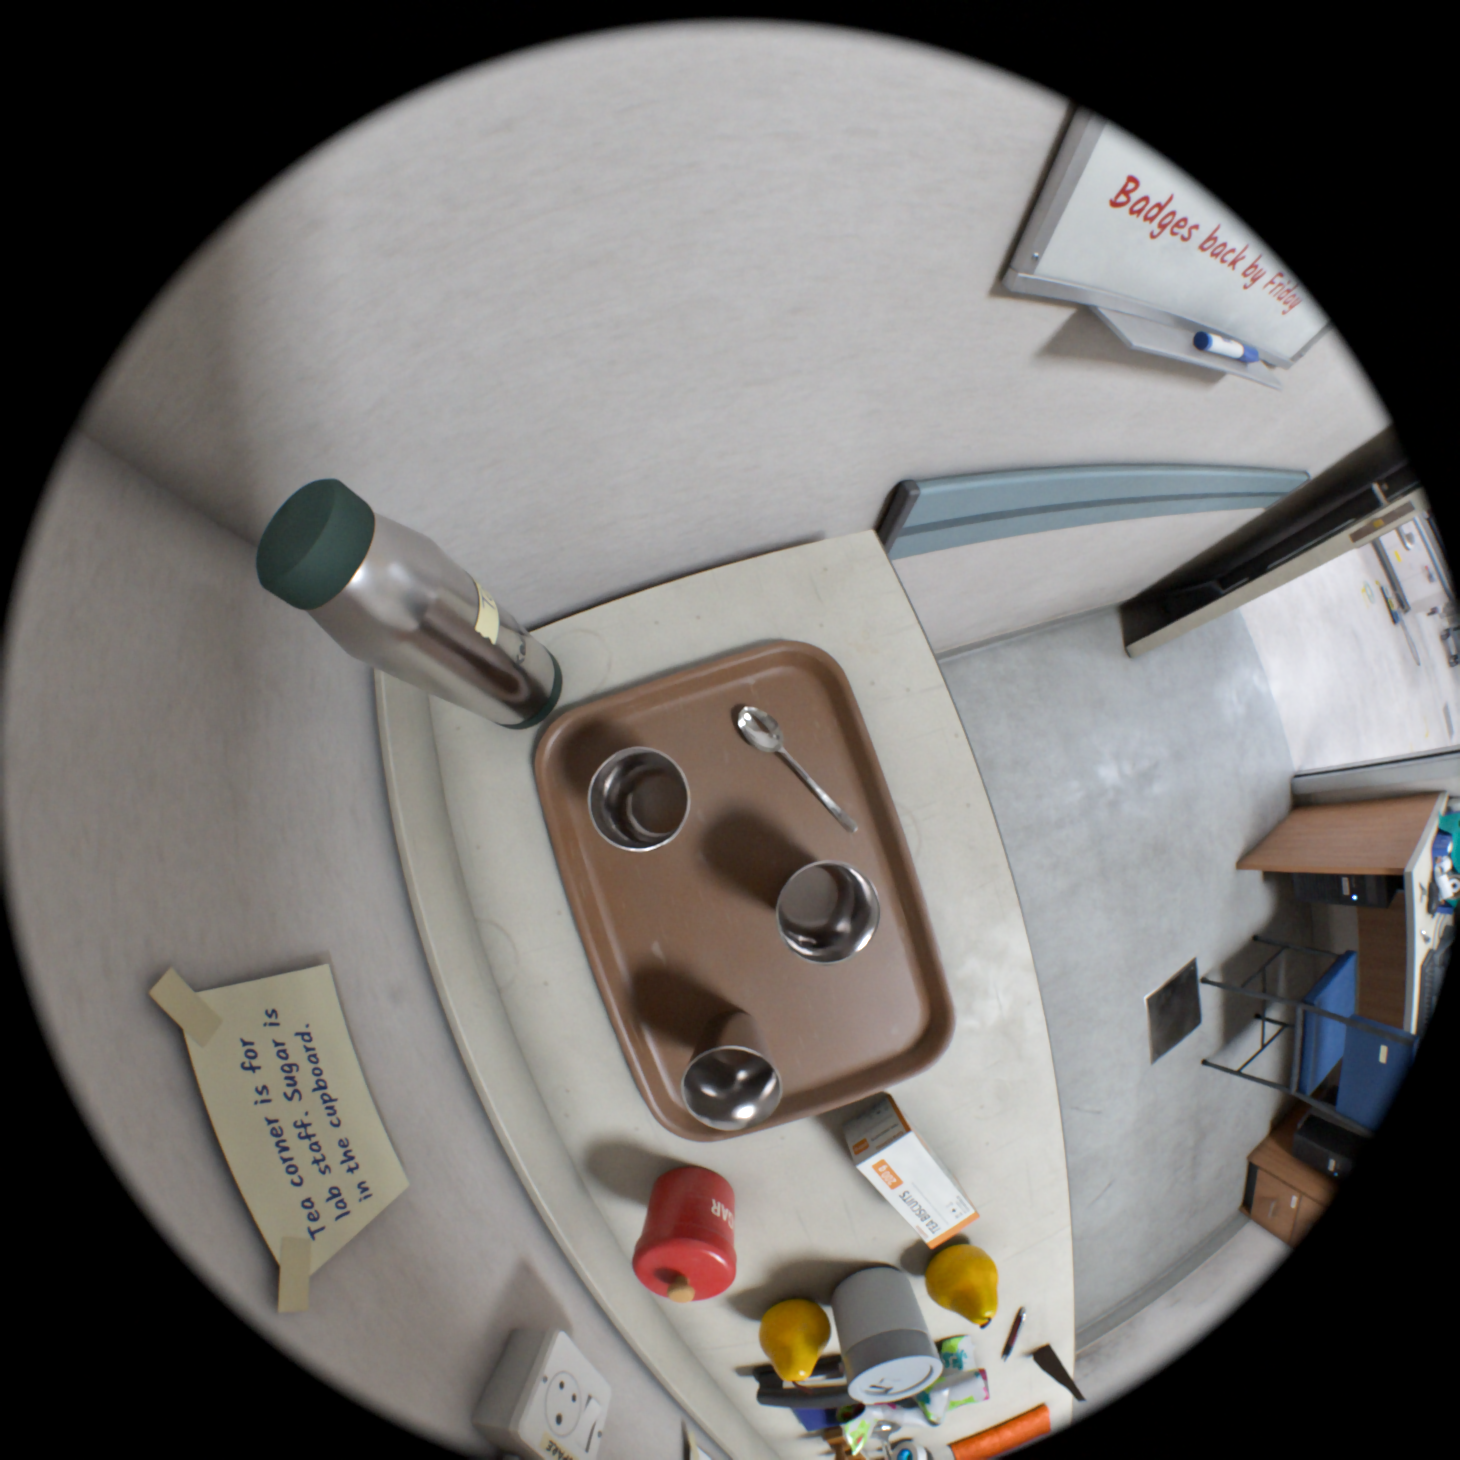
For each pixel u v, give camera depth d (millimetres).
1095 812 1250
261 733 199
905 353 249
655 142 92
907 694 387
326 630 173
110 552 94
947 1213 259
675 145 95
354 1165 144
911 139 96
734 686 385
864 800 369
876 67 60
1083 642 1338
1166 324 189
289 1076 138
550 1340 151
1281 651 1340
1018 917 356
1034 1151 316
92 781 86
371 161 57
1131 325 185
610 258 146
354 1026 202
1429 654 1364
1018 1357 251
